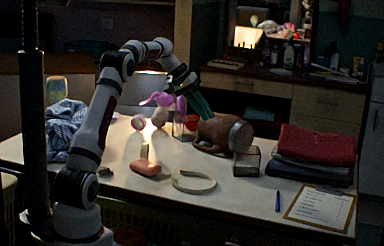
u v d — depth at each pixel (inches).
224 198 50.84
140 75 91.04
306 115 114.47
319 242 45.88
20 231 86.19
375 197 113.96
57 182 38.75
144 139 67.91
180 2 111.88
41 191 41.11
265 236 48.04
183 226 51.92
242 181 55.11
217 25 133.49
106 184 53.42
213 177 56.02
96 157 39.69
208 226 50.58
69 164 39.42
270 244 48.06
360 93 106.84
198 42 119.69
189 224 51.52
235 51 133.39
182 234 52.28
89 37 153.55
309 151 56.12
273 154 56.34
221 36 135.12
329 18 120.70
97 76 131.36
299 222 45.86
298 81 112.00
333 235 43.68
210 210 48.64
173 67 52.83
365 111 118.75
